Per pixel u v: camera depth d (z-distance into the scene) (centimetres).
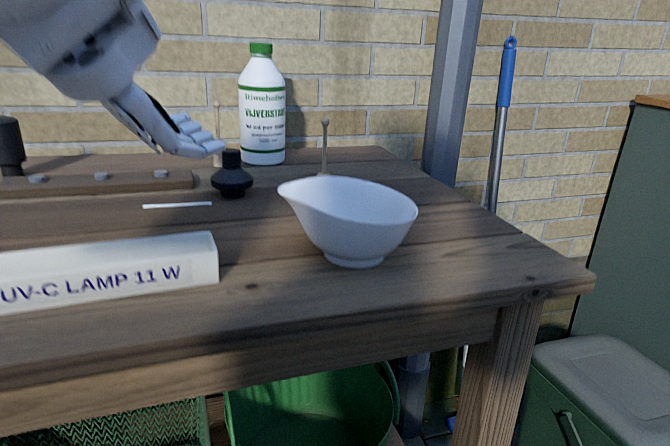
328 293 46.1
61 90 38.9
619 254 131.2
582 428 93.4
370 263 51.2
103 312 41.6
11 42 31.1
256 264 50.9
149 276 44.1
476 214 67.6
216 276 46.6
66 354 36.5
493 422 61.4
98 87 38.4
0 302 40.2
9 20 27.7
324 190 56.5
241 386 47.7
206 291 45.5
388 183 79.0
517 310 54.9
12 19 27.9
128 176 71.5
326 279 48.6
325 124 70.0
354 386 98.1
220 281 47.3
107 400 43.4
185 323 40.6
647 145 121.2
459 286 48.6
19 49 31.5
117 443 94.8
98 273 42.3
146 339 38.5
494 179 114.0
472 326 55.0
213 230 58.4
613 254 133.0
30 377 36.1
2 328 39.1
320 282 48.0
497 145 111.7
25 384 36.2
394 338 51.9
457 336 54.9
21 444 81.2
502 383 59.1
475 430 62.5
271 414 99.4
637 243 126.0
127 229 58.1
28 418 41.7
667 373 100.8
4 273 43.9
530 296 50.3
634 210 125.9
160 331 39.5
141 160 84.4
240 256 52.4
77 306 42.3
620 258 131.0
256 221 61.6
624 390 96.2
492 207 115.9
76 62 39.9
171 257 44.2
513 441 132.8
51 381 36.7
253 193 71.4
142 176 71.8
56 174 75.4
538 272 52.2
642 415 90.3
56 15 32.1
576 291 52.3
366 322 44.5
